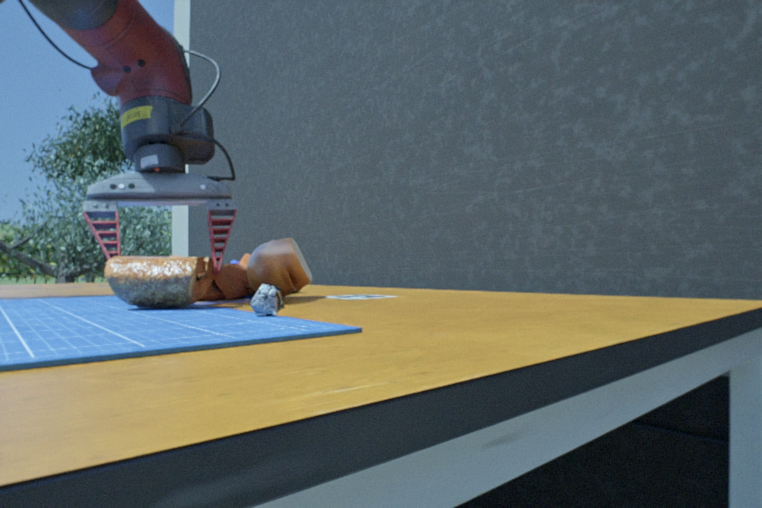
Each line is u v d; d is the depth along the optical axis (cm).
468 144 100.1
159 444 12.2
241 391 17.6
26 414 14.7
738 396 55.2
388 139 118.8
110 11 50.5
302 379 19.5
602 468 77.1
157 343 26.9
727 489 64.0
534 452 23.8
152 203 56.9
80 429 13.3
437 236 106.5
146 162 56.1
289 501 15.2
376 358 23.9
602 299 63.8
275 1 162.6
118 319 40.3
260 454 13.5
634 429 73.5
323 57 140.4
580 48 81.7
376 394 17.1
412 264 112.3
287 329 32.9
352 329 33.0
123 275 47.6
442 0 105.5
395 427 16.7
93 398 16.6
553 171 85.6
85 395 17.0
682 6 69.7
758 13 62.6
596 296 70.2
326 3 139.5
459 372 20.5
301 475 14.3
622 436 74.8
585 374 25.2
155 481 11.7
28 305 57.1
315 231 143.0
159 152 56.7
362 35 126.7
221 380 19.4
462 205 101.2
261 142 169.1
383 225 120.1
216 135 199.4
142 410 15.2
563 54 84.1
